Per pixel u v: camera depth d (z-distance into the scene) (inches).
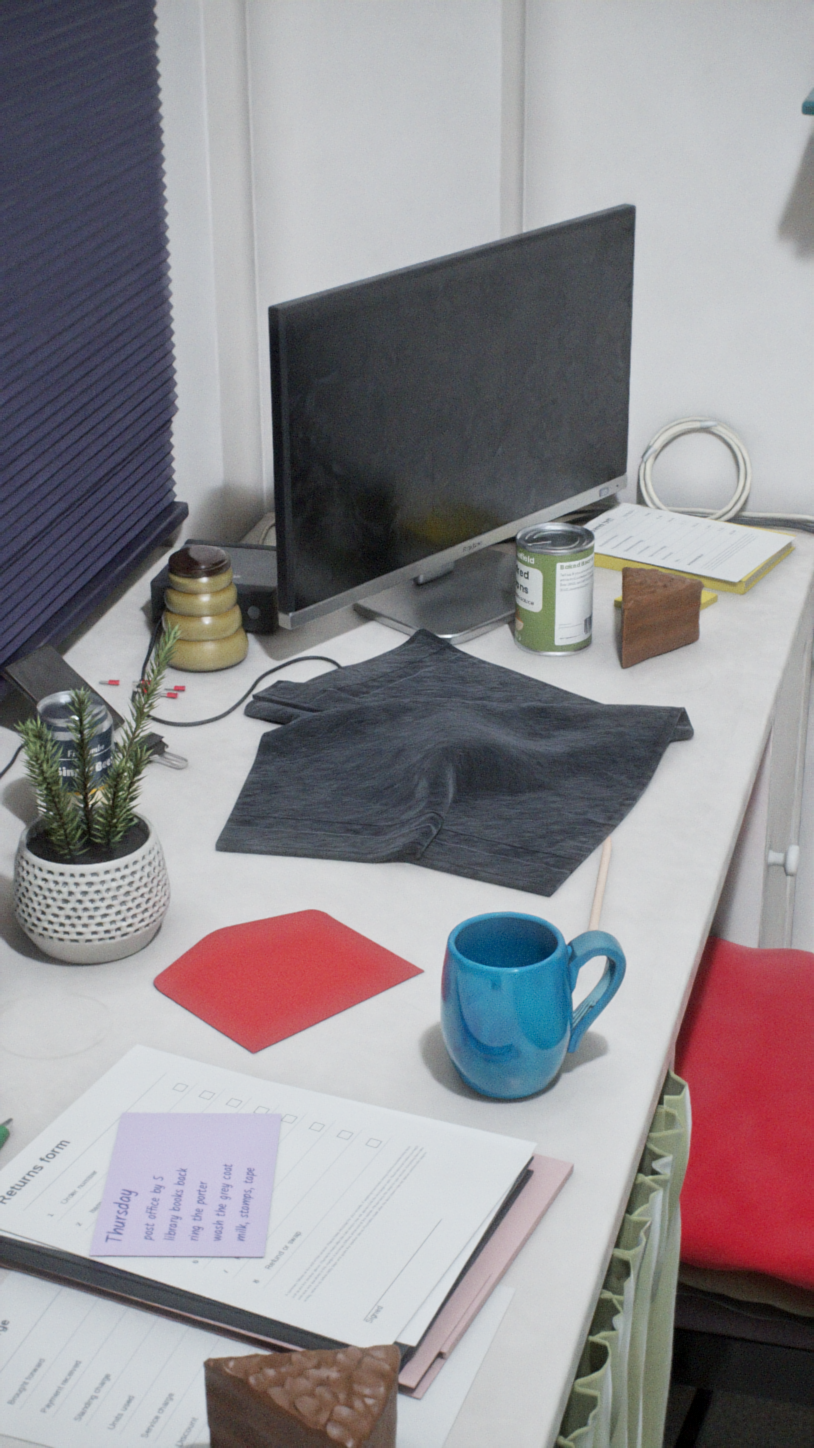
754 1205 73.39
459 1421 51.01
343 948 68.87
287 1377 48.47
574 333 93.17
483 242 95.16
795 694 98.34
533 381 92.08
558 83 95.92
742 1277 74.17
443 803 75.59
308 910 70.89
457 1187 57.09
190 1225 55.71
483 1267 55.28
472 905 71.31
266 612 89.69
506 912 62.45
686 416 100.56
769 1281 73.97
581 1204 57.91
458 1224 55.77
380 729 80.51
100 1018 65.74
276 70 94.38
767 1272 72.36
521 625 88.39
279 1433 48.14
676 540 97.26
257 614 89.71
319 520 84.95
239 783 78.85
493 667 86.89
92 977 67.71
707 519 99.47
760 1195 73.70
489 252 87.78
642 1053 63.93
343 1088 62.53
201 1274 54.12
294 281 98.05
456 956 60.50
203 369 95.26
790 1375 77.89
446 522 90.54
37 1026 65.39
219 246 93.64
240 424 98.55
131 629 90.85
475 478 91.10
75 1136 59.11
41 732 65.73
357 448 85.37
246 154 95.60
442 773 76.48
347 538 86.41
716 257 97.26
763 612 91.90
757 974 84.49
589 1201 58.01
